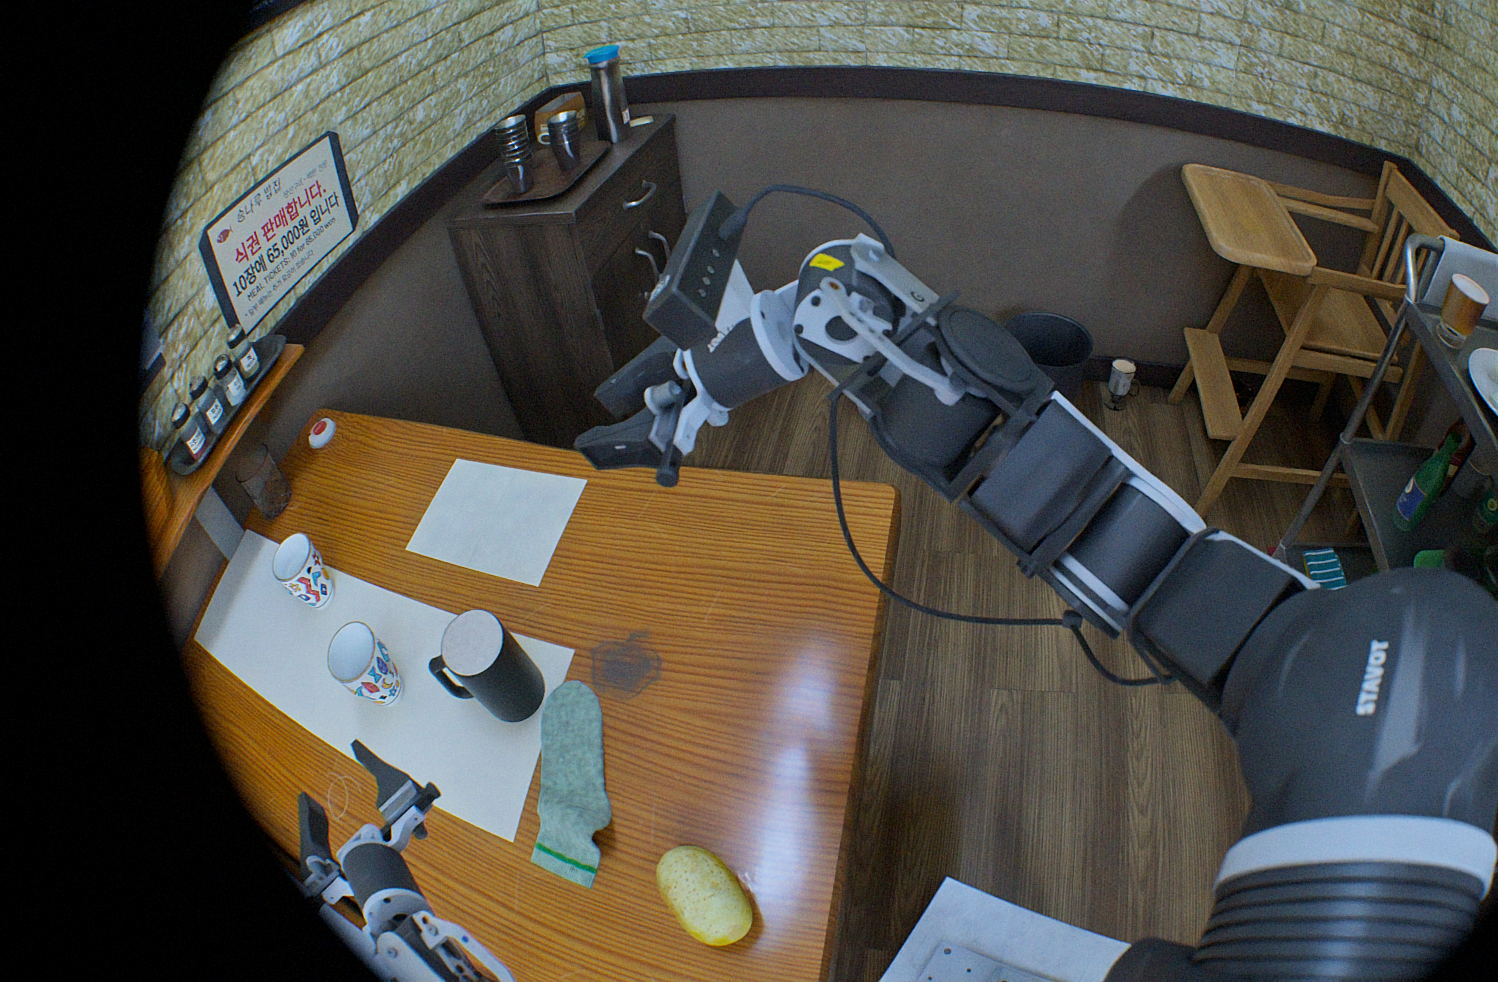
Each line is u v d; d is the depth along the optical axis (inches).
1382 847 4.70
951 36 58.60
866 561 30.51
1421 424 57.16
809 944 18.41
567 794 21.38
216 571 26.30
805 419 78.27
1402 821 4.80
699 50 61.16
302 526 29.32
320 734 20.68
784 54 61.24
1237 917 5.48
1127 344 80.08
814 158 68.78
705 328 13.47
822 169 69.57
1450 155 49.66
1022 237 72.51
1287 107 57.63
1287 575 9.67
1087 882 42.67
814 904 19.58
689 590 29.06
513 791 21.27
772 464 73.35
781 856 20.88
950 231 73.06
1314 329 55.85
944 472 15.80
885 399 16.25
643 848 20.52
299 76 28.93
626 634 27.23
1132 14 54.49
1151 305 76.04
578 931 17.52
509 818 20.38
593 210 52.72
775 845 21.18
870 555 30.75
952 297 15.42
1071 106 61.17
